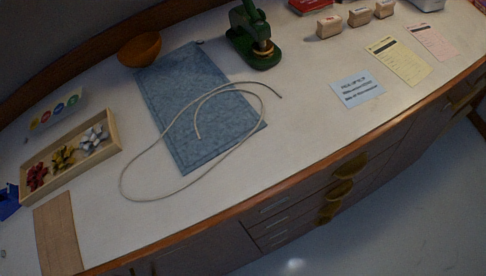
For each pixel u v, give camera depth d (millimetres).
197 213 421
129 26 644
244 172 448
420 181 1244
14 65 536
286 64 562
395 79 504
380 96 487
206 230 412
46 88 637
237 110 510
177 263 589
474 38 549
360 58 546
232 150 469
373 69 525
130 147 508
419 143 858
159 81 585
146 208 437
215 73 570
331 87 512
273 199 435
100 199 456
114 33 636
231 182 442
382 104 477
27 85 590
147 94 570
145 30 678
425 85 486
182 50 631
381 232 1155
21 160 544
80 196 465
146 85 586
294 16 651
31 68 580
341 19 559
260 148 467
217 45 627
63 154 501
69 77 659
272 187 427
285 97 516
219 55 606
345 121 470
